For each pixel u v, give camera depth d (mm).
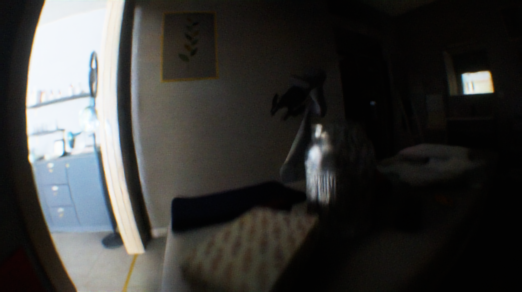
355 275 258
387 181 500
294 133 1959
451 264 528
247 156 1793
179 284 269
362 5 2415
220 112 1684
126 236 1175
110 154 1140
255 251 273
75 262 910
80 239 1251
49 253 301
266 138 1852
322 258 319
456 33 1710
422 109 2587
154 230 1492
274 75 1852
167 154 1535
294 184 826
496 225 769
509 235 594
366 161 368
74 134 1562
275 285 204
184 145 1585
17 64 231
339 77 2153
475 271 543
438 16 1879
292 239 298
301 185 795
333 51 2113
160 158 1514
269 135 1862
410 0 2010
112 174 1149
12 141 239
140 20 1349
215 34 1601
